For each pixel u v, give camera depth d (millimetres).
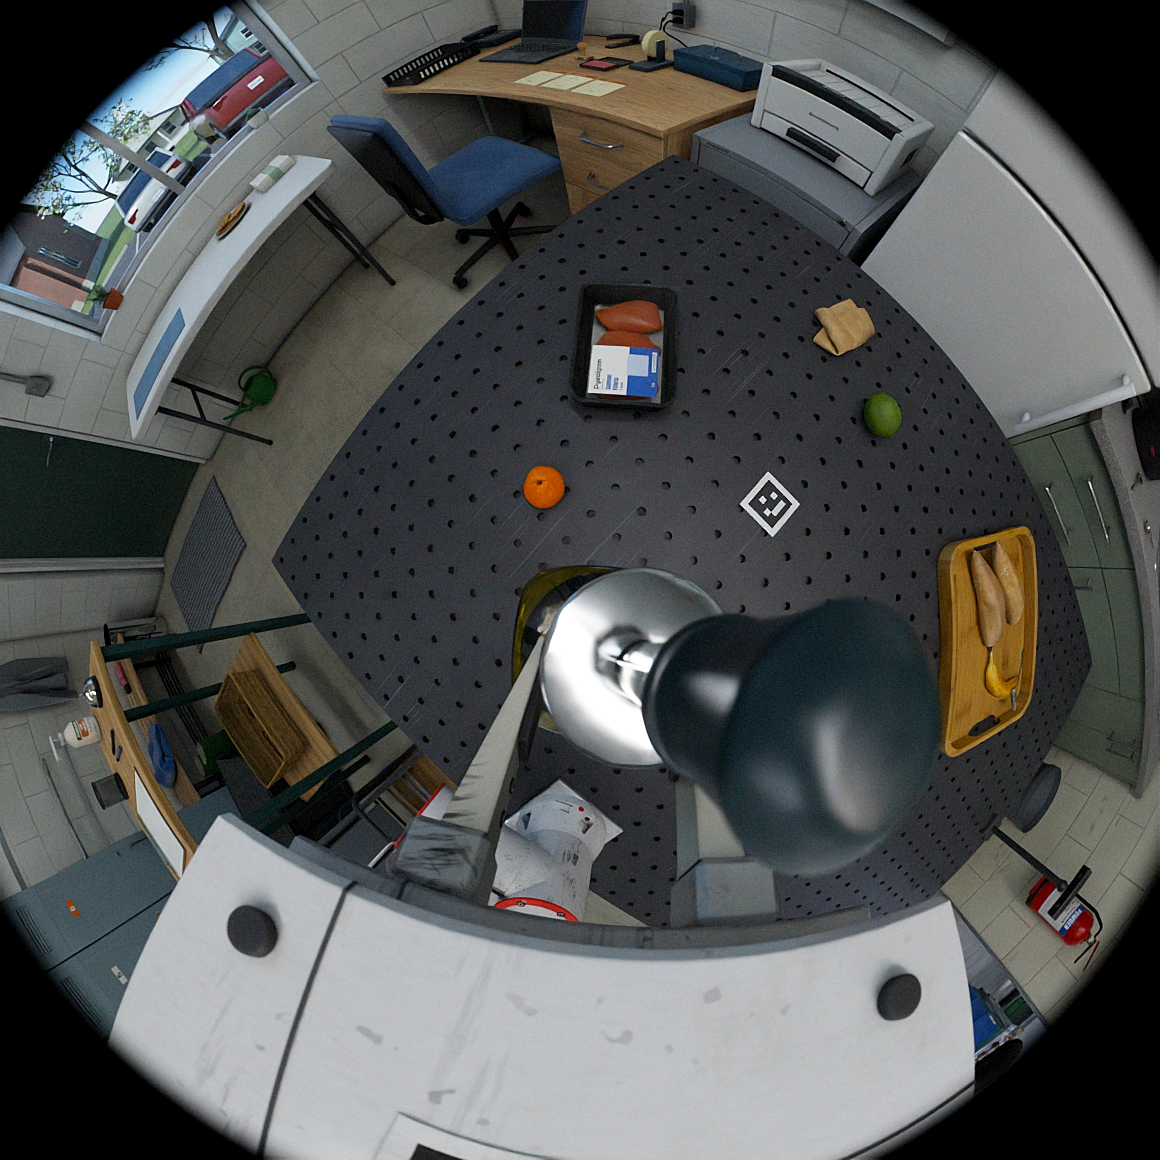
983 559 403
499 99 887
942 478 446
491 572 556
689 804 61
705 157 537
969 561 436
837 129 315
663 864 531
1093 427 226
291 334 1439
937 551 453
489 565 556
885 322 448
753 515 501
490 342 547
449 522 569
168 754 1107
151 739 1157
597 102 487
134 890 449
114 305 503
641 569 58
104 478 970
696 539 514
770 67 248
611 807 541
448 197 817
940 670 451
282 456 1442
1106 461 221
